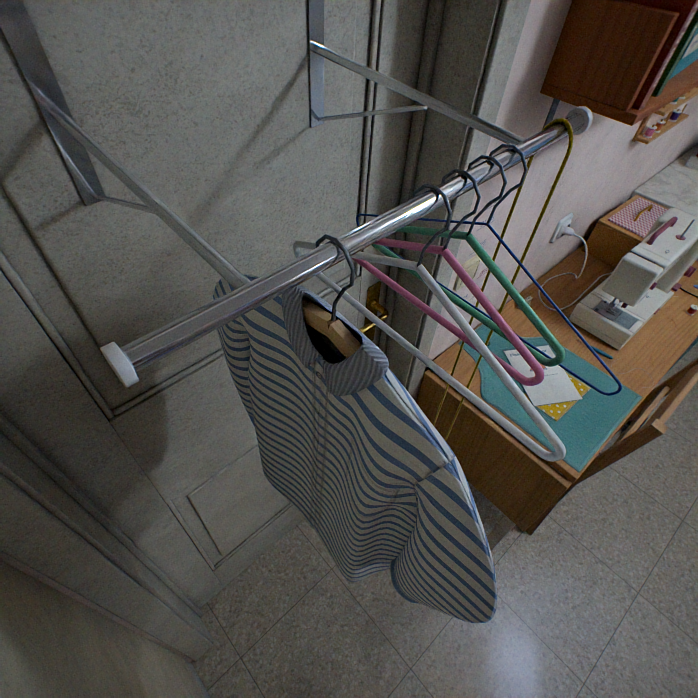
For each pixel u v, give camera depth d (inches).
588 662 61.29
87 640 29.23
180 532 46.00
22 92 17.35
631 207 66.42
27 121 17.94
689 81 34.26
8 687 18.25
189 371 32.69
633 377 53.35
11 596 23.17
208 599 63.18
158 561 46.48
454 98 29.82
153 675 38.75
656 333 58.08
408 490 17.40
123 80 19.28
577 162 47.93
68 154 19.40
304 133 27.19
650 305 56.89
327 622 62.82
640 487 77.38
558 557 69.53
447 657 60.86
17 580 24.97
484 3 25.68
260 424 26.28
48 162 19.19
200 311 11.30
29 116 17.89
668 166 76.33
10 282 20.99
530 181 42.62
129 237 23.53
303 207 30.76
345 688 58.36
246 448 45.97
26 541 24.47
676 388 51.55
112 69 18.80
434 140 32.58
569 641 62.67
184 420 35.48
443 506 15.24
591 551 70.32
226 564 60.05
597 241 66.21
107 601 34.22
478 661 60.74
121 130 20.33
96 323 25.22
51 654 23.37
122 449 32.58
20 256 20.87
